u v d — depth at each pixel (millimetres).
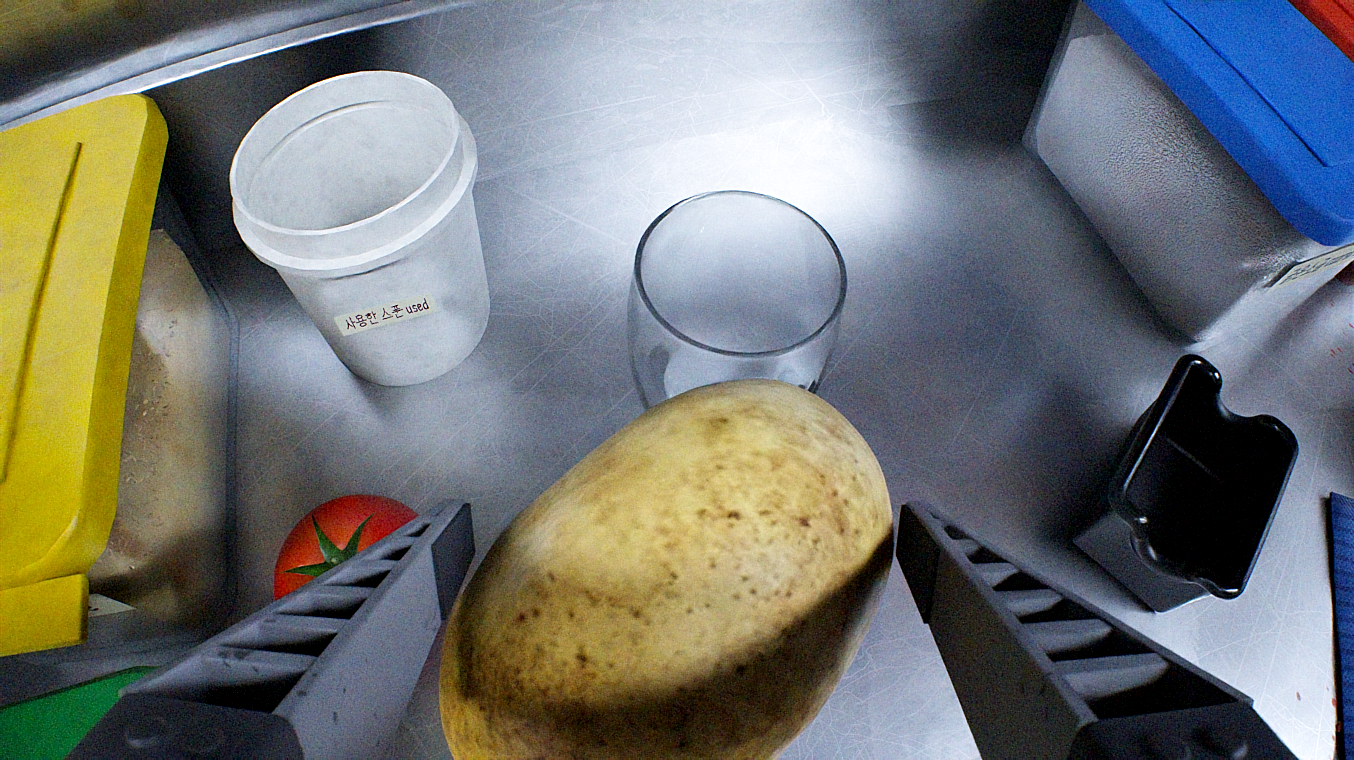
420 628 114
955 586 110
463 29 292
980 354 326
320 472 291
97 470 168
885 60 373
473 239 280
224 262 341
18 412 172
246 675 83
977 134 396
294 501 284
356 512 237
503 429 302
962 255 353
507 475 293
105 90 259
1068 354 327
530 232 351
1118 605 271
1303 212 230
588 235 351
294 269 230
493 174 366
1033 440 306
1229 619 267
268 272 338
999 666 92
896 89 394
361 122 277
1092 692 80
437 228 240
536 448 299
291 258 231
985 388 317
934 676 259
